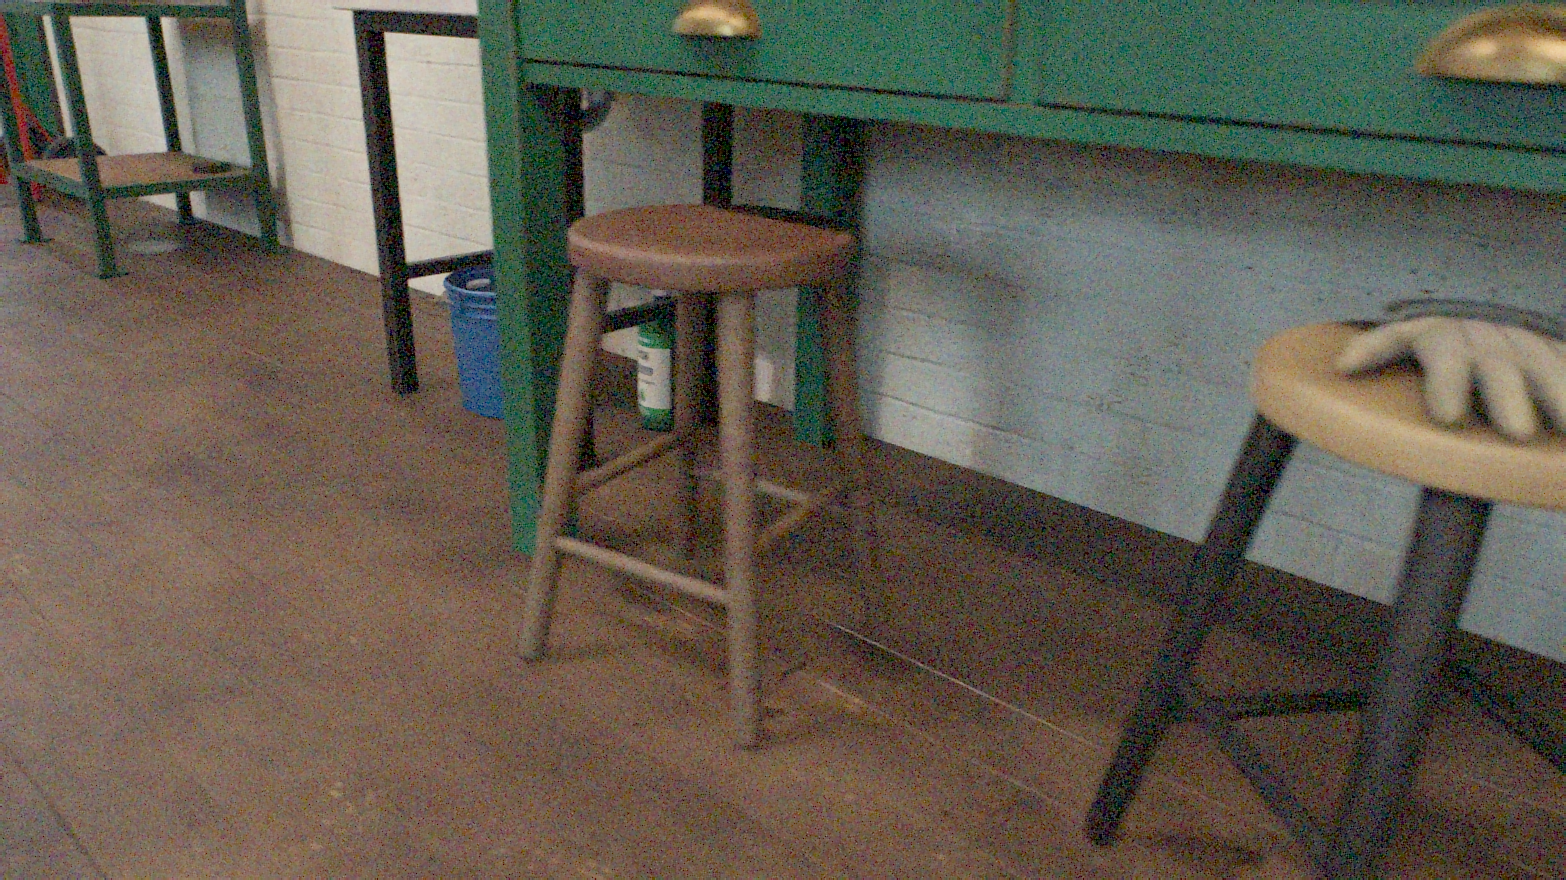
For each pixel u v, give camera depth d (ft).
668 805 3.207
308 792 3.214
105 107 12.033
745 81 3.218
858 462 3.887
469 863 2.970
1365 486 4.363
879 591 4.111
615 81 3.577
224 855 2.972
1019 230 5.083
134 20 10.954
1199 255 4.565
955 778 3.355
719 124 5.553
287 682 3.722
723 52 3.225
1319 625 4.262
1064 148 4.837
